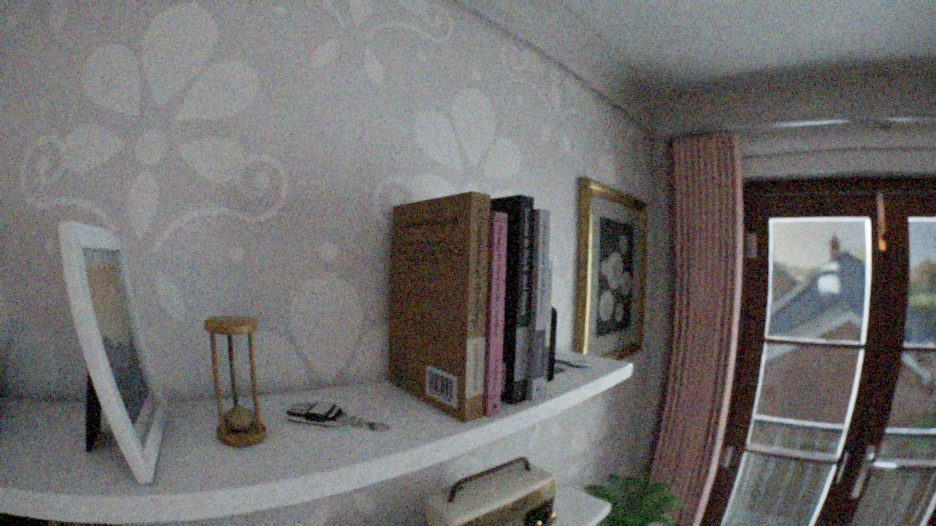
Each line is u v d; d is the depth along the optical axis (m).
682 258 1.141
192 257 0.363
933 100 0.462
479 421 0.414
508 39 0.746
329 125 0.487
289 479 0.248
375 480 0.304
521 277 0.476
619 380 0.641
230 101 0.384
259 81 0.408
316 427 0.356
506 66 0.741
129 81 0.280
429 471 0.612
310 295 0.476
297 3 0.428
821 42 0.600
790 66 0.767
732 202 1.003
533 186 0.801
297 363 0.460
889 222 0.706
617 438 1.156
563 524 0.614
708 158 1.058
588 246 0.912
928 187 0.575
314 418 0.360
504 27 0.726
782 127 0.927
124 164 0.292
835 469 0.758
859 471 0.677
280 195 0.444
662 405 1.193
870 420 0.692
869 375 0.734
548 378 0.587
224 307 0.392
